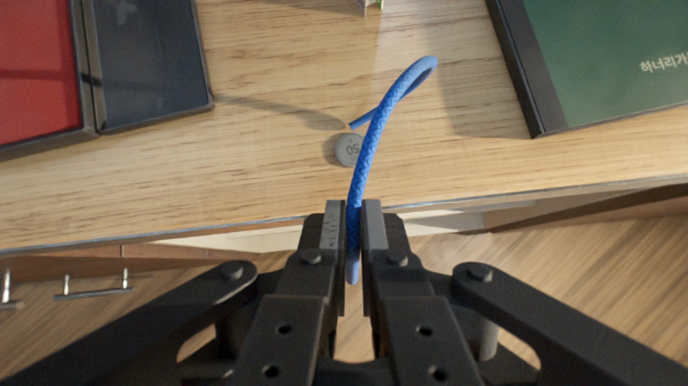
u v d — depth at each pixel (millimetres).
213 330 1125
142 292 1157
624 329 1078
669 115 231
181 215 231
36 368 67
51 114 233
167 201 234
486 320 86
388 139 236
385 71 245
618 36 230
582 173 226
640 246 1123
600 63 227
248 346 64
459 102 239
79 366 67
